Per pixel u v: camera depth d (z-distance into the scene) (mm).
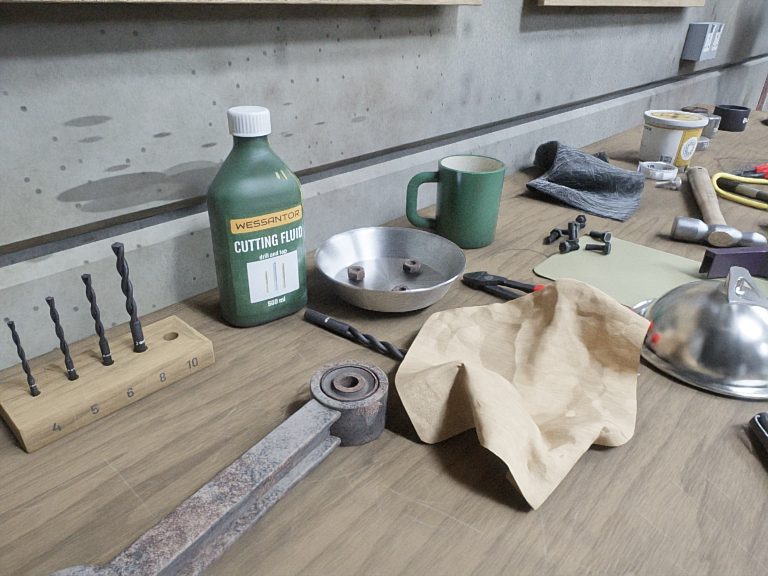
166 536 269
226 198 435
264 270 473
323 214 649
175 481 338
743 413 407
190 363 427
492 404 337
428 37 680
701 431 389
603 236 676
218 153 518
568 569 292
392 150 713
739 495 339
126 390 392
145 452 359
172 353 420
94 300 381
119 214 467
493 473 350
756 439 383
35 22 378
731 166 1021
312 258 626
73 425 371
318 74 574
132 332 412
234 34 489
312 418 346
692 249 674
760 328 427
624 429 368
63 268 449
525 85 892
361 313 521
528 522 318
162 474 343
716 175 895
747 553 303
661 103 1431
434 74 713
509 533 311
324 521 315
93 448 361
